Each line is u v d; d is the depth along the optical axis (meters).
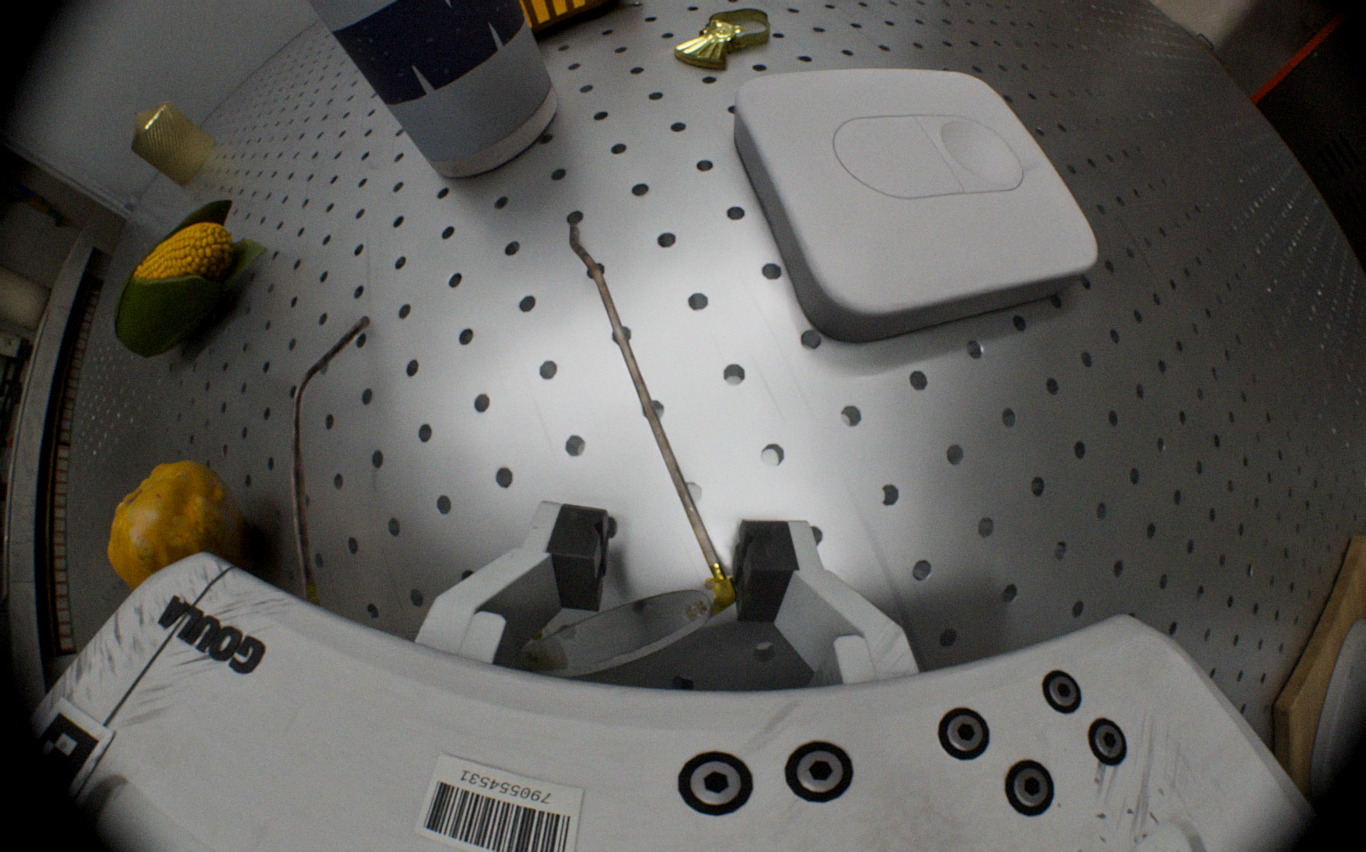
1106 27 0.194
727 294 0.134
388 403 0.132
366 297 0.145
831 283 0.108
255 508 0.125
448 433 0.128
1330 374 0.100
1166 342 0.120
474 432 0.128
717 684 0.105
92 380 0.174
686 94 0.160
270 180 0.185
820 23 0.174
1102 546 0.104
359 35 0.076
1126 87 0.167
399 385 0.134
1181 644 0.086
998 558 0.108
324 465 0.128
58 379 0.351
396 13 0.075
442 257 0.146
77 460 0.149
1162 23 0.216
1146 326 0.122
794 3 0.181
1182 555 0.097
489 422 0.128
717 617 0.111
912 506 0.115
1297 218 0.135
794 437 0.122
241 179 0.196
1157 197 0.140
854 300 0.107
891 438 0.120
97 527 0.128
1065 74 0.166
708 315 0.132
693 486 0.132
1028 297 0.120
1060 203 0.111
